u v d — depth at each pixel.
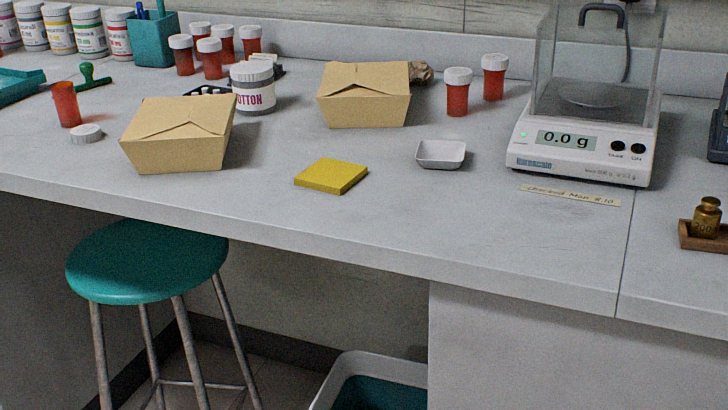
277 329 1.922
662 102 1.197
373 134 1.116
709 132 1.082
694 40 1.180
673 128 1.099
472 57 1.332
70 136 1.147
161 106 1.080
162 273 1.286
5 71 1.375
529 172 0.982
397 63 1.232
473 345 0.869
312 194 0.945
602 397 0.829
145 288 1.246
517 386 0.872
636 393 0.808
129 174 1.016
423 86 1.305
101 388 1.405
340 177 0.962
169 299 1.965
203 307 2.000
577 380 0.832
